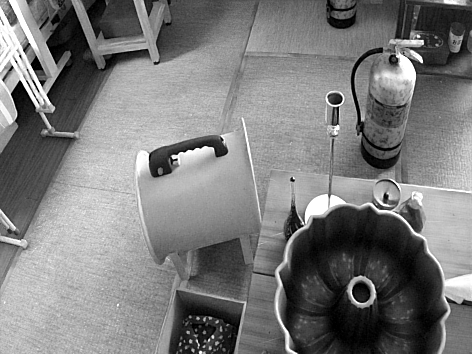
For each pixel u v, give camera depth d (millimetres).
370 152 1587
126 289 1496
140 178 1255
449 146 1630
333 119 527
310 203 731
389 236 614
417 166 1600
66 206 1769
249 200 1237
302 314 614
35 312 1493
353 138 1732
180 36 2368
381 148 1531
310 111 1858
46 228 1717
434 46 1667
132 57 2328
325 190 749
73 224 1706
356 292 549
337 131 551
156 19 2241
